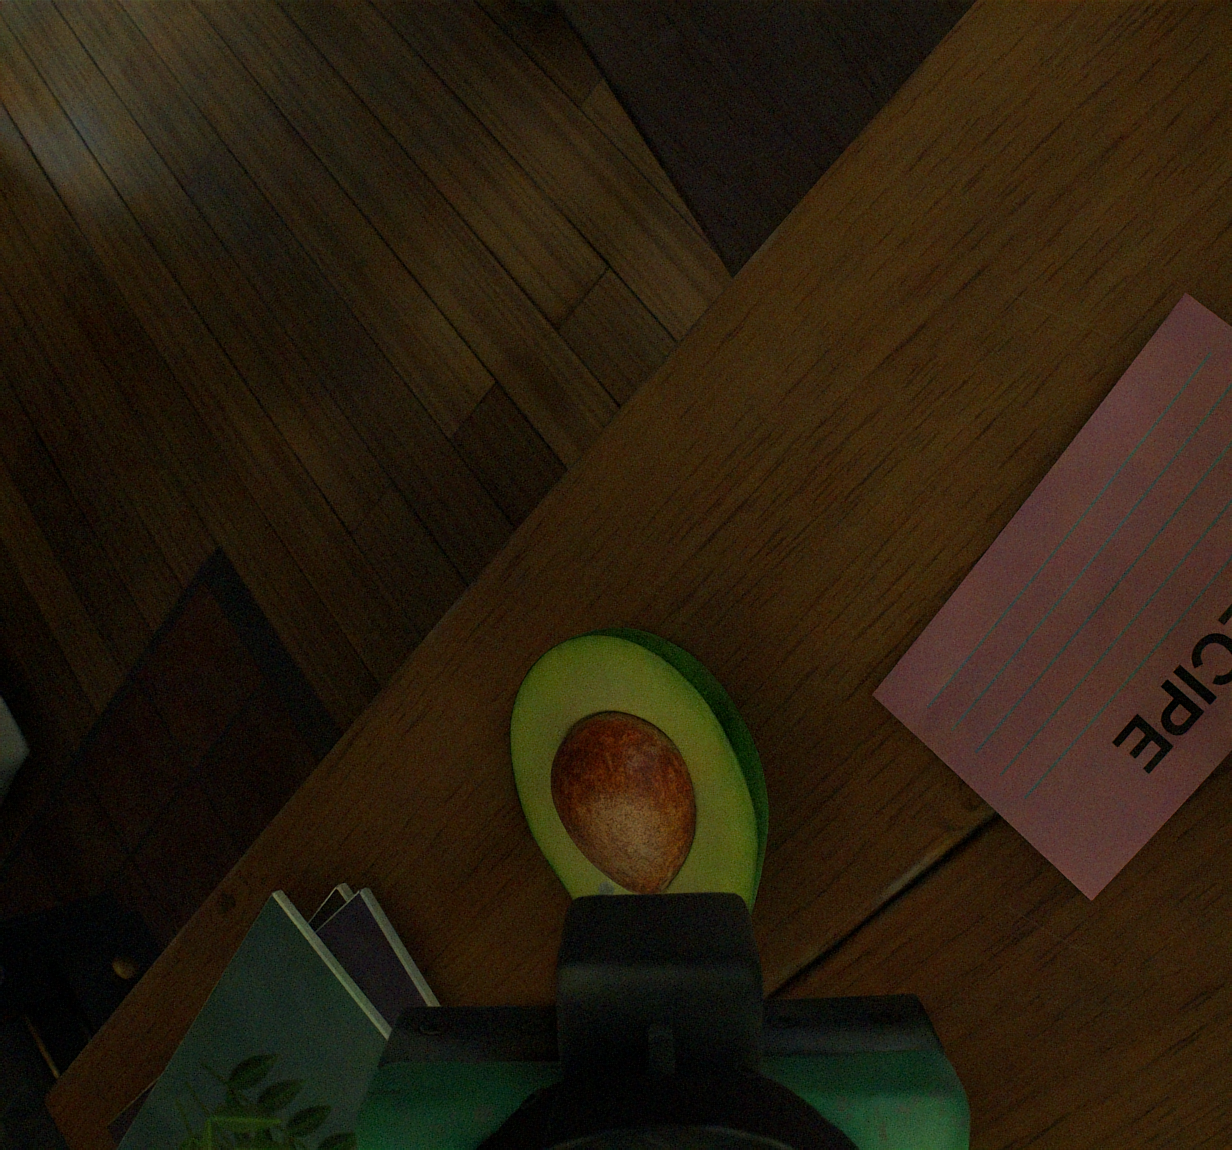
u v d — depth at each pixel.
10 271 1.763
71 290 1.688
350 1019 0.437
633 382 1.246
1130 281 0.310
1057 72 0.316
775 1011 0.189
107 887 1.693
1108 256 0.313
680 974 0.163
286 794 1.500
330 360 1.445
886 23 0.630
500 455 1.330
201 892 1.589
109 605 1.670
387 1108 0.162
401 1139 0.160
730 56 0.675
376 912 0.436
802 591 0.360
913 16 0.623
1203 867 0.308
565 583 0.400
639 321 1.239
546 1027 0.186
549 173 1.284
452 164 1.346
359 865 0.451
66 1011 1.432
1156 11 0.302
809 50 0.652
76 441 1.694
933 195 0.335
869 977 0.355
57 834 1.744
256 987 0.461
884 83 0.633
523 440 1.314
